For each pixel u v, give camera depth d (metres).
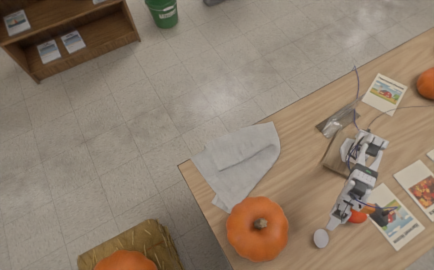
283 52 2.262
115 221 1.663
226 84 2.126
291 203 0.924
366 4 2.504
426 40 1.251
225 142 1.032
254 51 2.278
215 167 0.993
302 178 0.964
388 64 1.192
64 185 1.782
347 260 0.836
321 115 1.082
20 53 2.101
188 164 1.003
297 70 2.167
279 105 2.018
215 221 0.905
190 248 1.576
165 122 1.982
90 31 2.284
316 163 0.988
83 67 2.258
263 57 2.244
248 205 0.809
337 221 0.729
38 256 1.584
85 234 1.633
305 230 0.882
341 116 1.048
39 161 1.870
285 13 2.484
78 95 2.124
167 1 2.443
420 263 1.499
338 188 0.942
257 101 2.041
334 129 1.051
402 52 1.222
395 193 0.927
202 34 2.393
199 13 2.523
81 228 1.650
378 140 0.725
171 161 1.836
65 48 2.200
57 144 1.927
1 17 1.946
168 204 1.701
